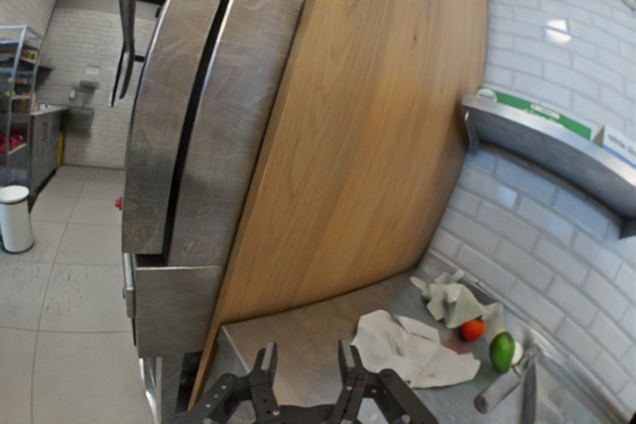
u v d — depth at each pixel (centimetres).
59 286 112.5
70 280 121.1
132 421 63.3
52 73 227.2
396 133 30.7
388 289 48.8
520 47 29.9
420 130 34.1
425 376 24.2
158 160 20.1
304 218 28.5
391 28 22.0
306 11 18.1
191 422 9.0
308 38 18.5
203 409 10.0
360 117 25.8
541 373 18.5
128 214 20.8
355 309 39.4
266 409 9.5
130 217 21.0
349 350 14.4
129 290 23.8
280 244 28.5
